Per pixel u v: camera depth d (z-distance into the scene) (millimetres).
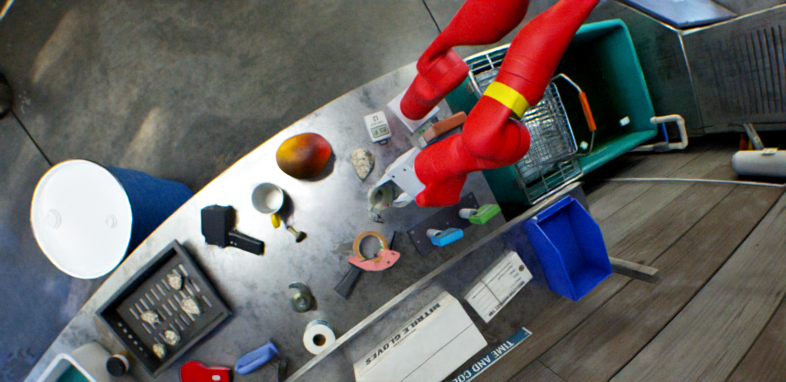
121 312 624
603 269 639
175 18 793
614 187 1372
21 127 606
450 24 418
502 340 672
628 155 1726
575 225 624
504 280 603
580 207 571
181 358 760
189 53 900
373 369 500
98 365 572
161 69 866
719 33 805
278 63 1122
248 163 681
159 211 828
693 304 617
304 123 708
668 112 1266
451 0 1311
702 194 957
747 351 470
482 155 398
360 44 1249
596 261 643
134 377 694
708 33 839
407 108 744
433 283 561
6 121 557
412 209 940
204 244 699
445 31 435
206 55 944
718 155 1168
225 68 1015
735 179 933
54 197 504
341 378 547
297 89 1221
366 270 891
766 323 484
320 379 530
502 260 602
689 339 557
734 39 777
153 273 645
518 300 653
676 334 583
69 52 608
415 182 556
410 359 523
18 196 694
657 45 1046
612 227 1062
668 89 1174
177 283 675
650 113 1261
